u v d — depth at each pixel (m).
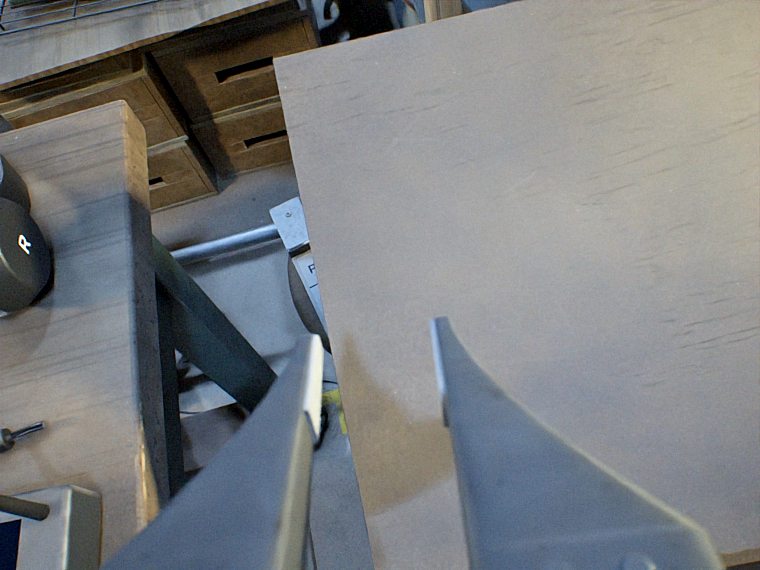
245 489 0.117
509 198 0.360
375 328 0.359
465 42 0.368
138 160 0.529
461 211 0.361
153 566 0.106
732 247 0.350
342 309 0.361
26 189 0.487
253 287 1.426
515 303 0.355
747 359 0.345
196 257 1.114
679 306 0.349
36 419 0.412
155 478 0.402
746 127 0.354
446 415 0.137
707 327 0.347
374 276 0.361
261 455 0.124
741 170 0.352
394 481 0.352
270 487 0.117
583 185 0.357
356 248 0.363
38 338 0.440
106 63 1.172
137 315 0.443
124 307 0.442
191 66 1.272
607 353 0.350
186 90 1.319
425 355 0.356
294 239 0.790
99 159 0.509
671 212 0.353
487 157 0.362
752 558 0.337
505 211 0.359
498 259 0.358
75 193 0.496
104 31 1.095
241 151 1.502
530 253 0.357
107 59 1.166
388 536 0.350
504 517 0.104
